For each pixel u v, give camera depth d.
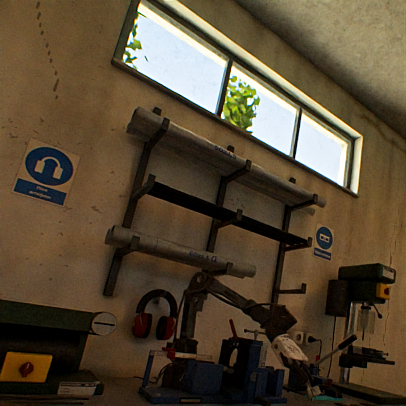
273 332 1.138
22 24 1.214
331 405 1.342
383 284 1.809
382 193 2.514
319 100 2.178
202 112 1.622
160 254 1.319
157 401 0.964
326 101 2.221
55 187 1.225
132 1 1.547
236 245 1.680
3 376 0.838
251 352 1.132
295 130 2.127
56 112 1.253
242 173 1.517
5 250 1.121
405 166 2.757
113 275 1.295
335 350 1.607
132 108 1.428
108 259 1.312
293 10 1.833
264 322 1.168
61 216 1.230
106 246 1.312
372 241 2.378
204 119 1.639
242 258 1.694
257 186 1.704
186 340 1.213
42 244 1.186
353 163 2.431
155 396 0.966
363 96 2.383
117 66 1.401
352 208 2.277
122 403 0.914
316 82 2.178
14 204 1.148
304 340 1.845
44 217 1.197
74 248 1.245
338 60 2.112
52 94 1.251
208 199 1.609
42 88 1.233
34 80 1.220
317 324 1.968
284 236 1.669
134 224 1.386
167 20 1.677
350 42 1.975
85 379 1.008
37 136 1.209
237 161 1.480
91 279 1.269
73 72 1.302
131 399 0.972
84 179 1.288
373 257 2.367
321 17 1.849
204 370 1.087
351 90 2.344
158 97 1.505
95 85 1.347
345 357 1.785
